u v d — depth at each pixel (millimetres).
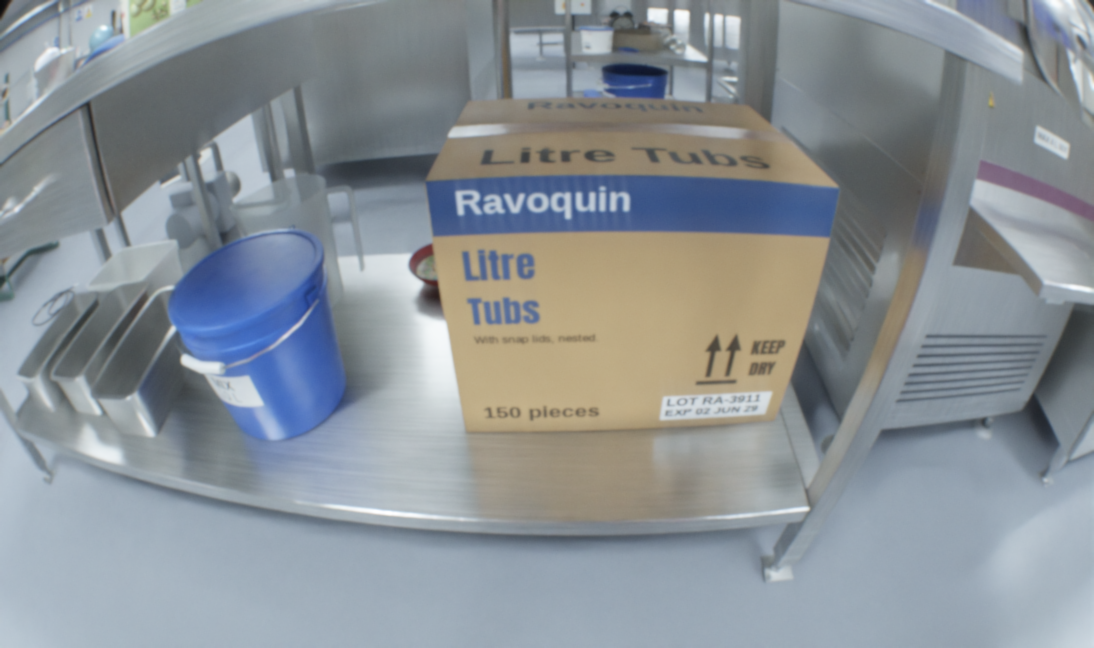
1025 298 681
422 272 1116
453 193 579
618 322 689
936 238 400
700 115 768
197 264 763
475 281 651
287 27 745
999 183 557
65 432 768
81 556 743
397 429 824
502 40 1029
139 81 413
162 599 726
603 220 600
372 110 1896
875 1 258
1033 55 401
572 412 790
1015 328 725
